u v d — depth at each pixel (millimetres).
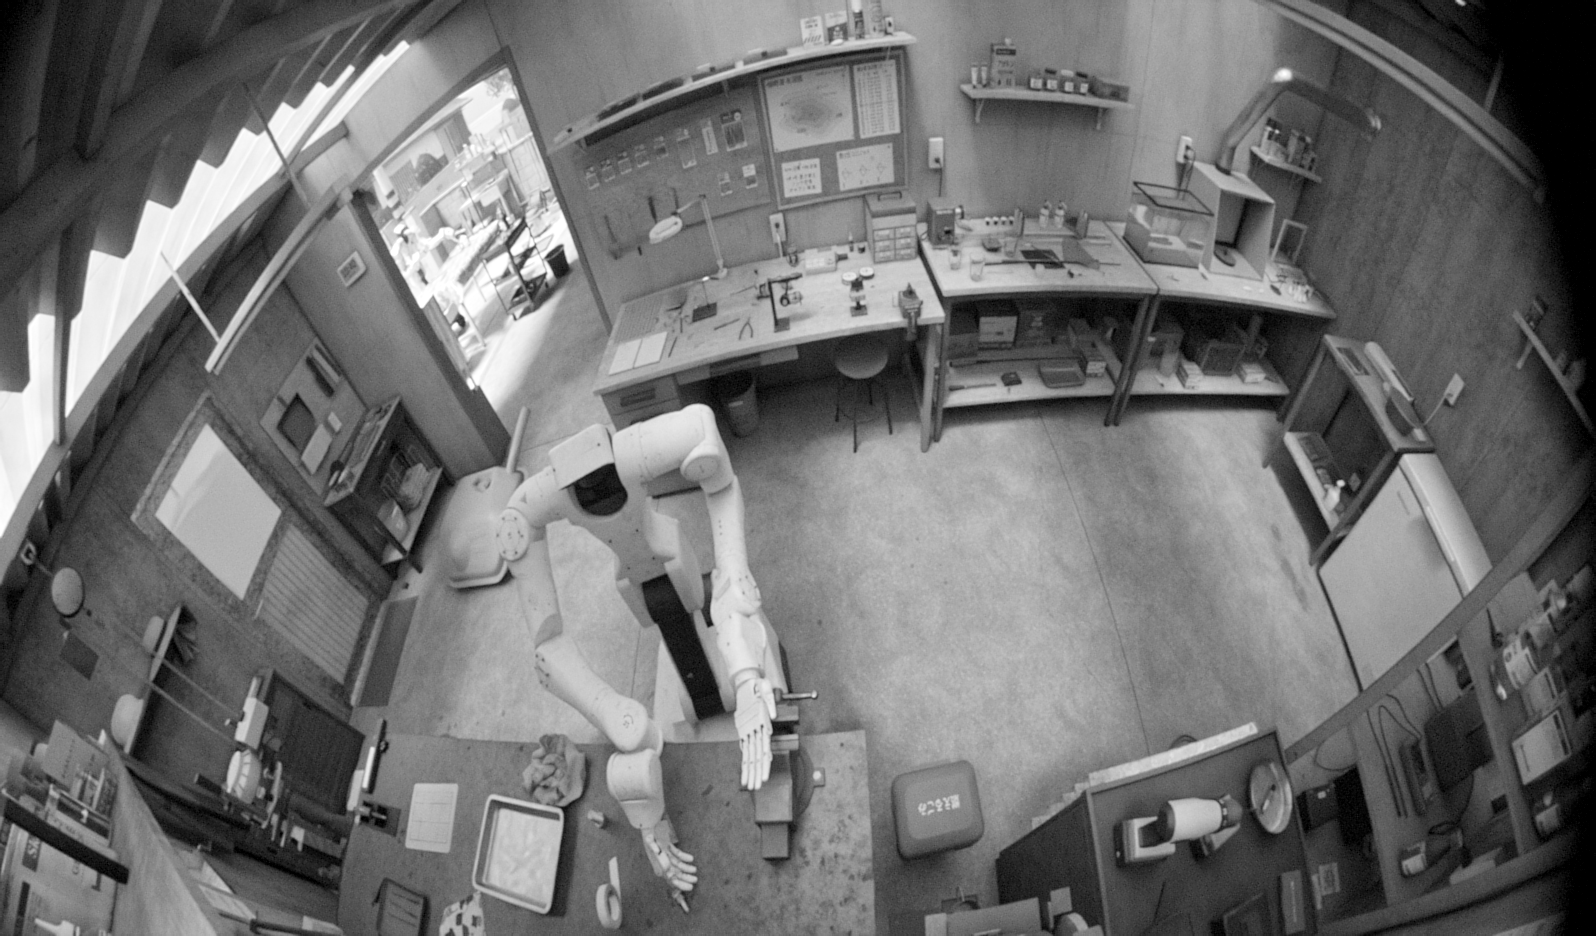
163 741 1216
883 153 1909
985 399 2276
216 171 630
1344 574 1198
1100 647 1739
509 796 1172
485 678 2501
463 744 1288
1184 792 710
